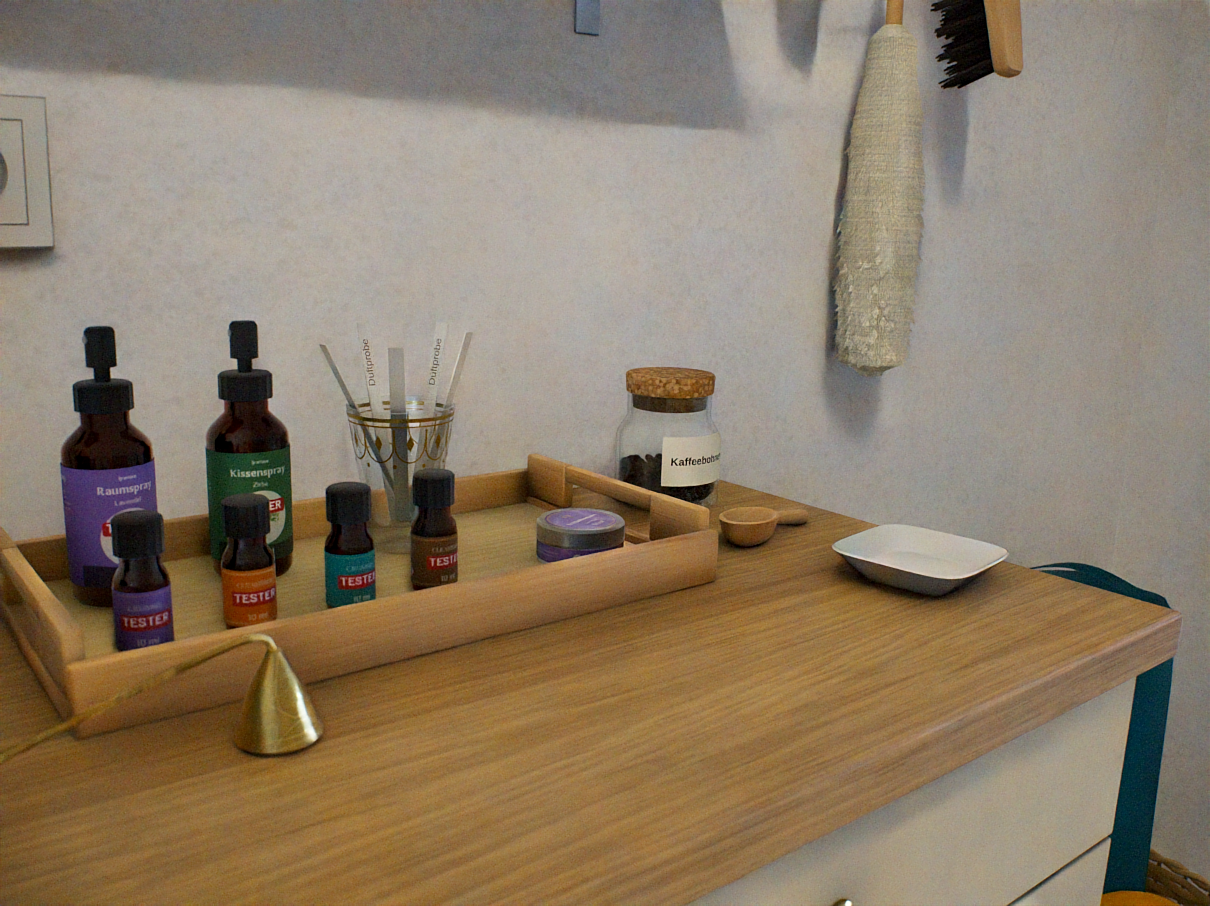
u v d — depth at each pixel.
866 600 0.623
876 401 1.121
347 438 0.753
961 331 1.195
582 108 0.825
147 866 0.348
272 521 0.594
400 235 0.750
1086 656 0.548
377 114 0.723
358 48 0.706
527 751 0.435
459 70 0.755
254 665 0.471
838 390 1.079
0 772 0.403
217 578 0.604
